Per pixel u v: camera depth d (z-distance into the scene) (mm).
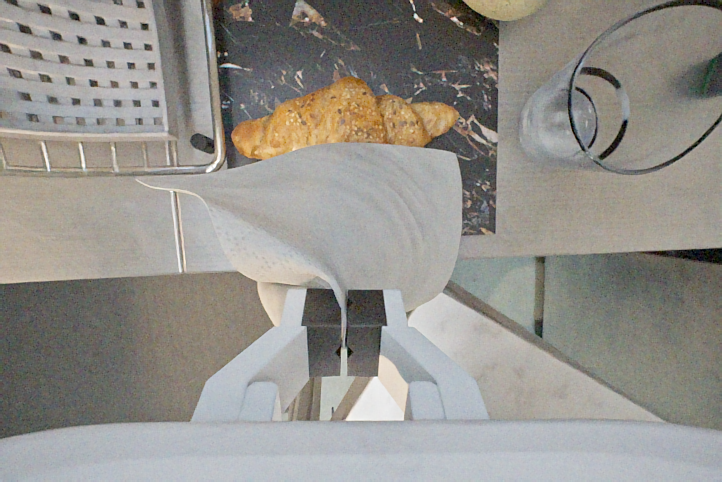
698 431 61
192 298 1197
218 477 50
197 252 306
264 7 283
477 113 308
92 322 1180
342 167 192
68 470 52
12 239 293
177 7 281
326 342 92
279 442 55
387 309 95
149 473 51
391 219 179
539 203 326
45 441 56
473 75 303
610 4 309
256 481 50
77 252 298
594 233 334
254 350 81
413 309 360
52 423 1213
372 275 139
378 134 259
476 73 303
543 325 1194
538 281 1298
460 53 300
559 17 306
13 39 244
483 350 371
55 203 292
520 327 682
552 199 327
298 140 263
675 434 60
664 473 54
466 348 369
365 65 295
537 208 327
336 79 294
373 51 294
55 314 1168
